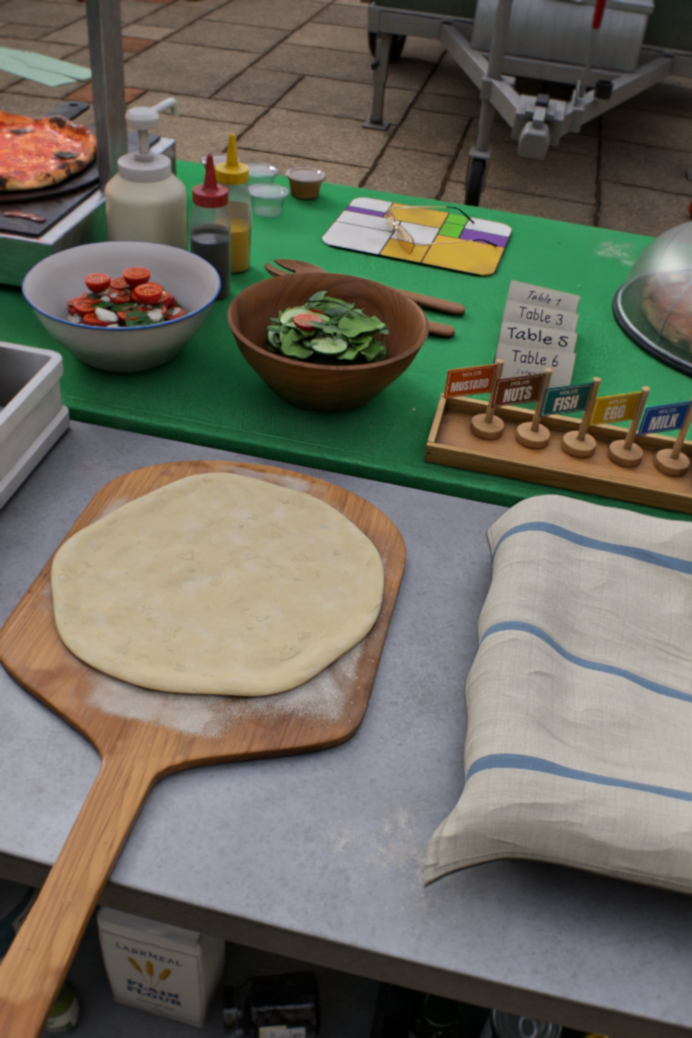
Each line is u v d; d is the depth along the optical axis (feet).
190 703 2.327
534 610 2.356
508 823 1.929
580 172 12.898
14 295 3.927
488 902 2.024
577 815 1.919
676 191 12.647
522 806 1.930
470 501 3.094
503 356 3.570
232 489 2.968
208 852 2.065
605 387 3.715
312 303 3.516
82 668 2.384
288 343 3.313
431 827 2.157
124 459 3.125
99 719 2.268
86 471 3.061
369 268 4.372
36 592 2.577
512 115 9.834
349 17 19.206
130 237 3.927
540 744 2.026
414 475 3.187
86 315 3.453
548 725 2.102
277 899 1.994
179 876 2.016
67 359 3.569
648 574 2.579
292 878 2.034
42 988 1.771
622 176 12.924
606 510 2.695
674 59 12.113
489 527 3.000
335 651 2.465
